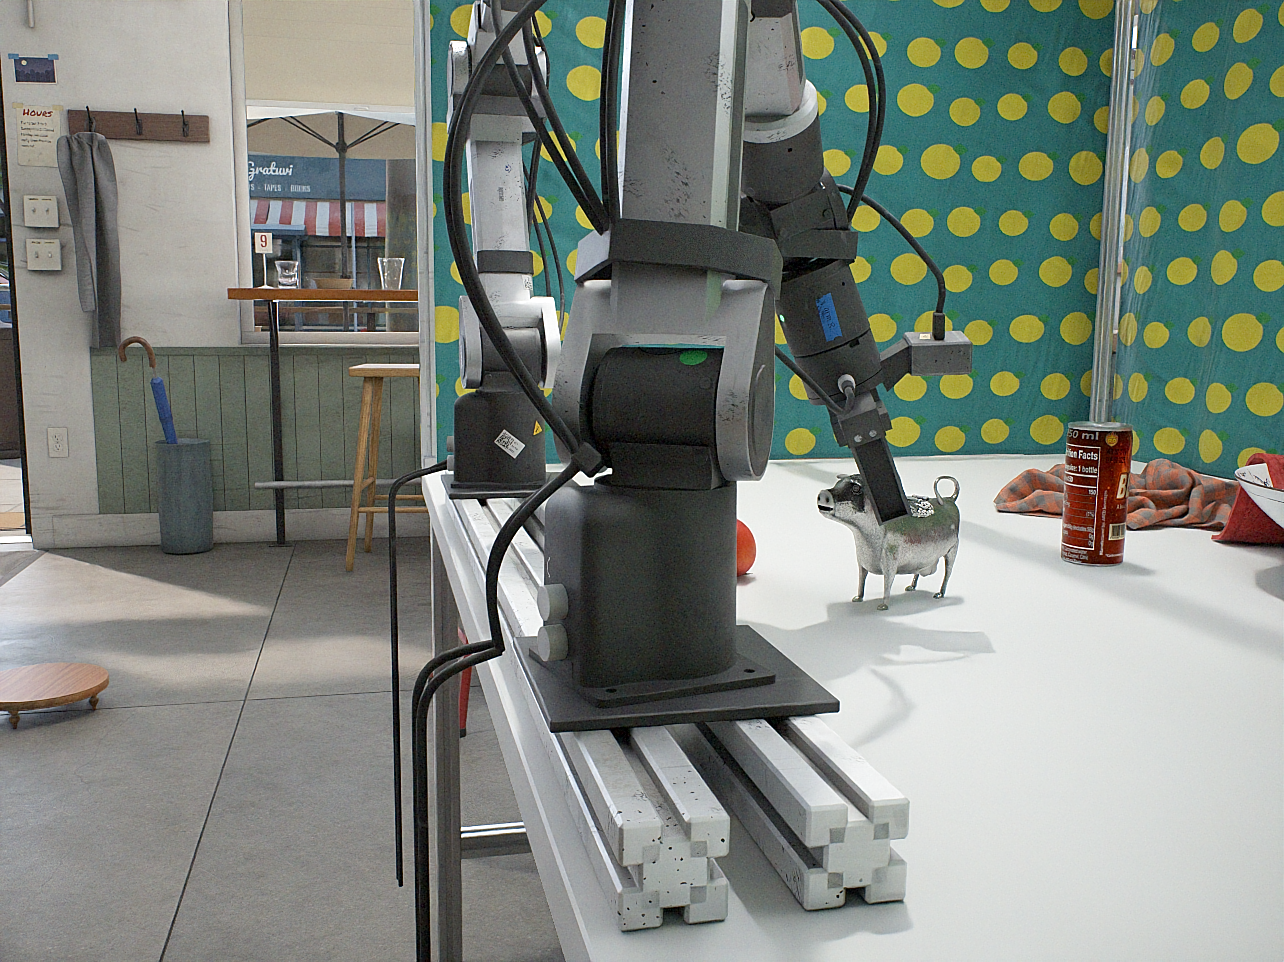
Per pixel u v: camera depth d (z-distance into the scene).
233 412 4.720
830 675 0.703
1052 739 0.601
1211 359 1.605
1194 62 1.628
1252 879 0.454
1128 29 1.732
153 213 4.555
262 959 1.732
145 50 4.468
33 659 3.186
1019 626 0.818
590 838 0.459
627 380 0.524
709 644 0.534
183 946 1.765
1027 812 0.513
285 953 1.748
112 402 4.615
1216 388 1.594
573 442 0.523
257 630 3.492
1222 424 1.585
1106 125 1.787
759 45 0.678
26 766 2.447
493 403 1.119
